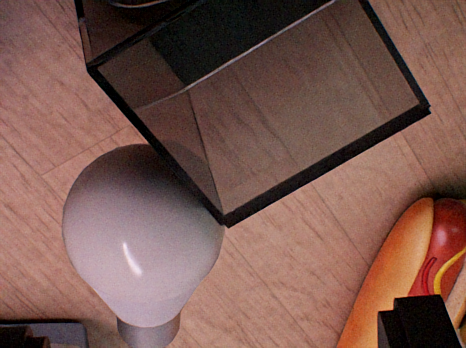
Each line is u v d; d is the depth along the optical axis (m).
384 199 0.482
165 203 0.394
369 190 0.477
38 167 0.434
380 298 0.485
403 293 0.478
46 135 0.426
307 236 0.487
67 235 0.407
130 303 0.414
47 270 0.470
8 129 0.420
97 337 0.501
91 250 0.398
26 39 0.397
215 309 0.505
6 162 0.430
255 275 0.496
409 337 0.121
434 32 0.431
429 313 0.125
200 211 0.401
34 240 0.458
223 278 0.493
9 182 0.436
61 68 0.408
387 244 0.480
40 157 0.432
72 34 0.400
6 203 0.443
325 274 0.505
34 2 0.389
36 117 0.419
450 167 0.478
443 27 0.430
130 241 0.392
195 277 0.407
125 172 0.399
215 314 0.507
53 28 0.397
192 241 0.399
